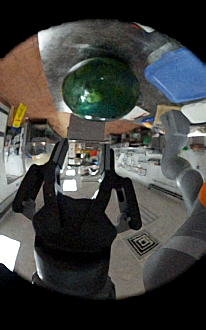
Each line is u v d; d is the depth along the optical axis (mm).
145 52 81
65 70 181
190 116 219
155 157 3251
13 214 1065
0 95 551
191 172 219
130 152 4932
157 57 82
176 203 1917
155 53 70
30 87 844
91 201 72
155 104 365
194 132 492
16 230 715
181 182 253
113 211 2028
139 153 4240
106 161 96
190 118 228
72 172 6071
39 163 3825
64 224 55
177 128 327
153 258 53
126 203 76
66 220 58
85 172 3748
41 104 1564
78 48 91
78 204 68
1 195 953
